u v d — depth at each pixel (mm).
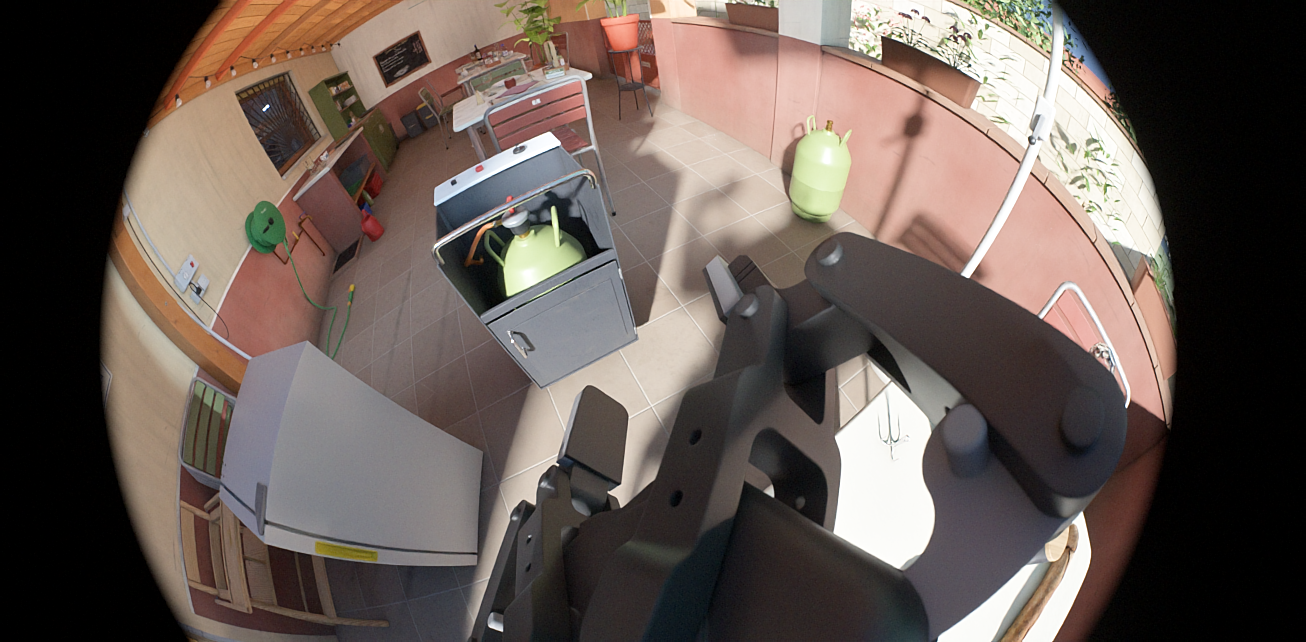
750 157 2046
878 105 1043
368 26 2284
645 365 1325
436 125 4106
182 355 459
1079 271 403
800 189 1506
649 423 1200
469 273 928
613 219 1831
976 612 183
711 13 3816
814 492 52
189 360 512
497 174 880
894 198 1277
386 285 1917
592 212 924
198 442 430
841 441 380
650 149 2242
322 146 2247
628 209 1863
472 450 1128
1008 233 730
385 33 2583
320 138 2214
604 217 816
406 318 1695
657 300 1483
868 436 375
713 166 2017
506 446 1219
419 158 3278
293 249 1677
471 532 993
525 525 73
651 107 2752
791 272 1469
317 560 689
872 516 320
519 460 1184
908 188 1163
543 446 1203
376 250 2226
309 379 489
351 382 621
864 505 330
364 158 2681
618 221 1815
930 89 754
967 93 599
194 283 575
